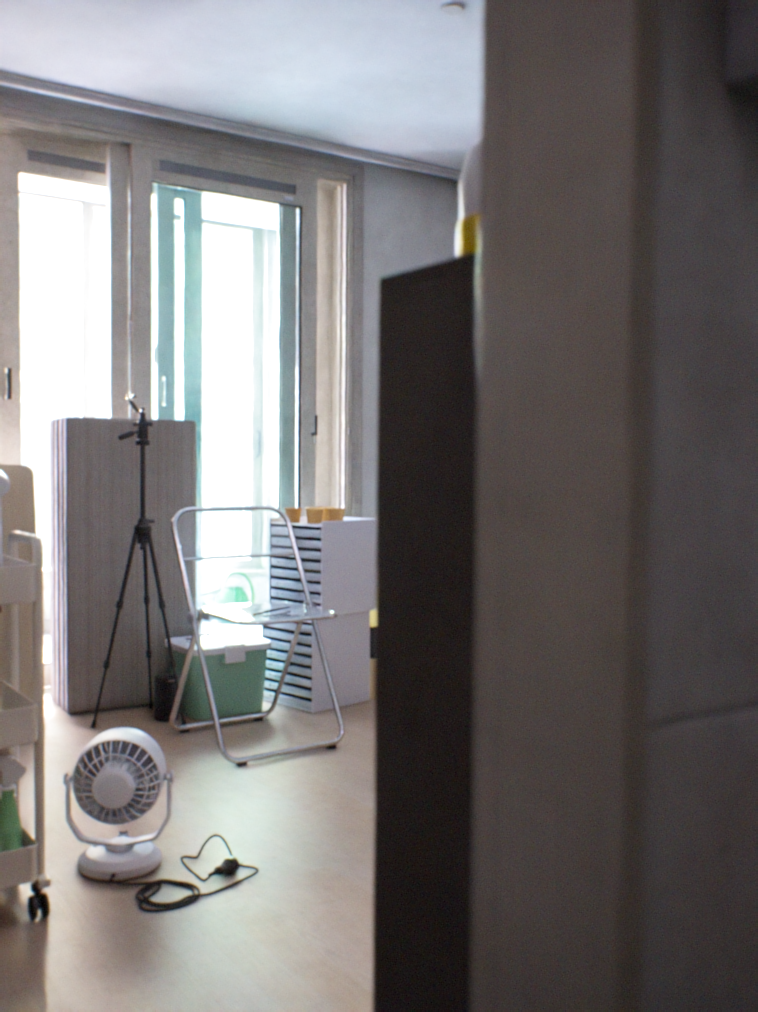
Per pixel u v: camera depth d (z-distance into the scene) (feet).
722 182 1.677
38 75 12.002
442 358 2.466
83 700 12.280
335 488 15.682
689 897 1.700
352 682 12.921
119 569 12.433
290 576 12.795
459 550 2.423
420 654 2.561
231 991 5.846
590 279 1.618
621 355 1.566
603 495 1.602
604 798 1.611
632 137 1.541
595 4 1.599
